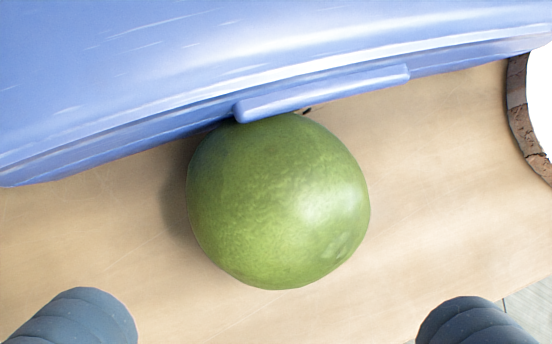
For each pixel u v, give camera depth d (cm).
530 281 26.2
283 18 13.3
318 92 15.6
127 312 6.6
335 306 23.3
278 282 16.8
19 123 11.8
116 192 20.3
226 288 21.9
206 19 12.7
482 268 25.2
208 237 16.3
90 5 11.8
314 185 15.0
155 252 20.9
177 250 21.2
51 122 12.1
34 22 11.5
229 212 15.2
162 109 13.2
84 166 17.3
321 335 23.2
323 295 23.0
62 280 20.0
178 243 21.2
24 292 19.6
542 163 24.4
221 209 15.3
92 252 20.2
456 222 24.5
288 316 22.7
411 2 14.2
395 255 23.8
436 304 24.7
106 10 12.0
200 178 15.9
